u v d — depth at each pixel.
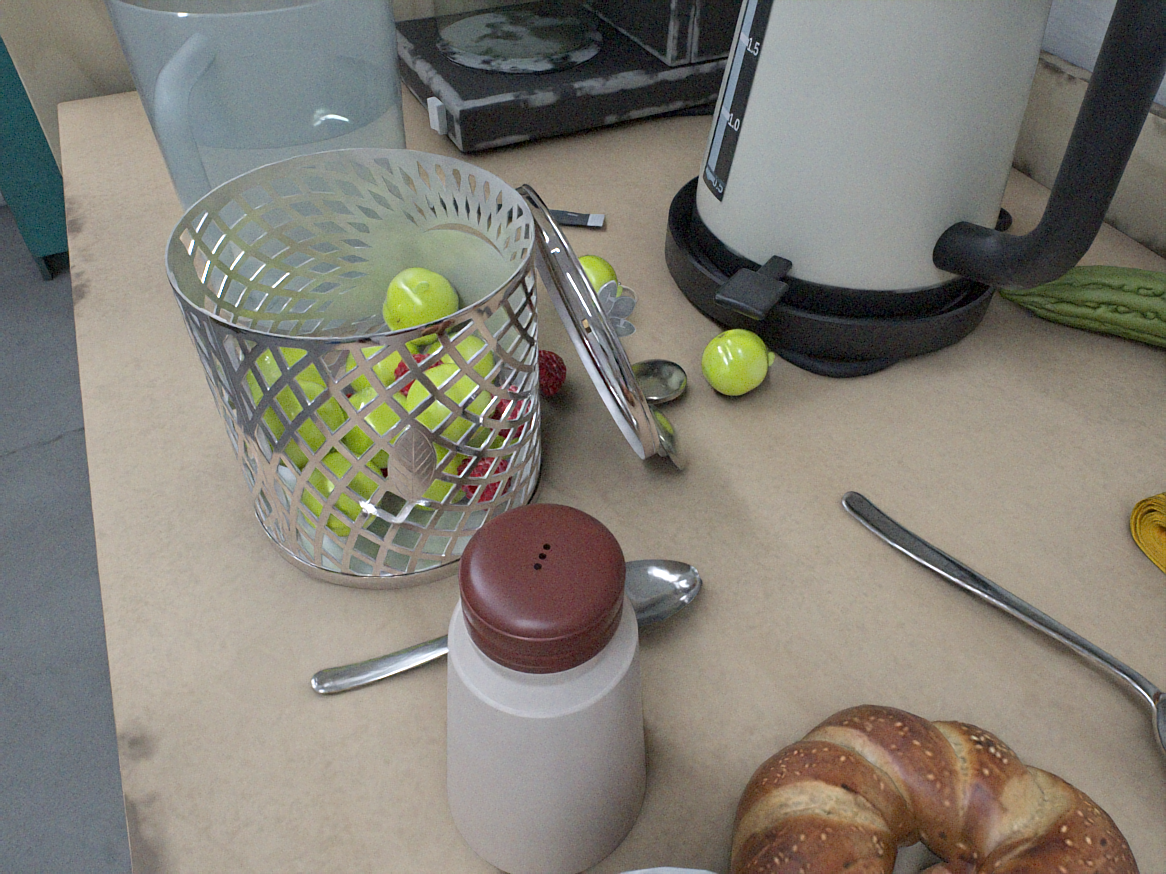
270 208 0.311
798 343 0.409
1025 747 0.276
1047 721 0.283
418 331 0.238
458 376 0.257
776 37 0.363
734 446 0.372
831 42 0.346
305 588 0.310
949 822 0.236
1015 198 0.546
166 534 0.326
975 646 0.303
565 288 0.365
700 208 0.444
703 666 0.293
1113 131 0.303
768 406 0.392
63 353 1.788
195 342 0.258
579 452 0.366
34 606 1.340
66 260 2.004
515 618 0.177
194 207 0.280
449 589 0.312
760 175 0.392
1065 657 0.301
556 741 0.197
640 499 0.348
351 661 0.290
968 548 0.336
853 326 0.397
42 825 1.100
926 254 0.391
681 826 0.254
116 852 1.080
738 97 0.392
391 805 0.256
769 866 0.217
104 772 1.154
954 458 0.372
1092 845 0.219
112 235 0.476
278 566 0.317
